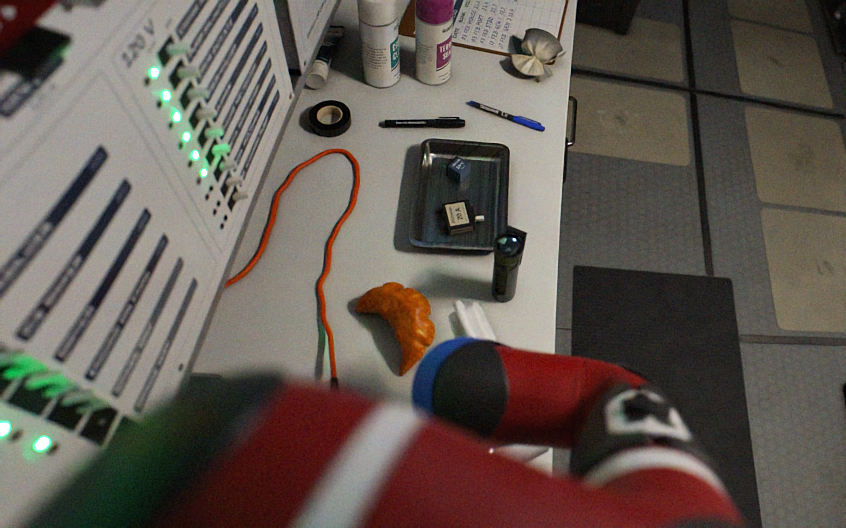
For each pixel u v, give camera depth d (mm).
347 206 952
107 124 442
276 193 912
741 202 2394
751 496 1750
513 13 1332
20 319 391
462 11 1283
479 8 1306
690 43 2832
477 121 1141
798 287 2252
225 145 612
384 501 158
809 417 1967
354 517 151
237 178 653
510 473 189
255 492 145
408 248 952
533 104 1211
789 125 2736
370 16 980
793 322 2157
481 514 169
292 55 828
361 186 981
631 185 2264
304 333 819
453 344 548
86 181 428
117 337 483
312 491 151
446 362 523
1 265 373
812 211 2492
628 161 2322
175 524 137
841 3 3456
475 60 1224
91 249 442
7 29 342
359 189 977
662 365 1902
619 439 343
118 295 478
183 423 149
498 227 1023
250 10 651
